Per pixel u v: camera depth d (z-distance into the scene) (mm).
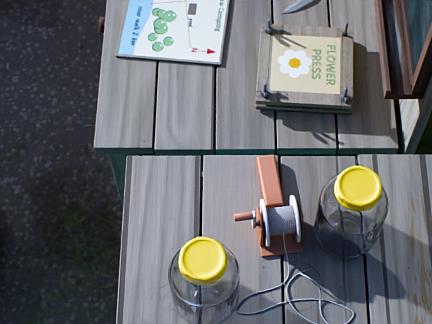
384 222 1370
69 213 2378
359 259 1341
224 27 1699
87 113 2529
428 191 1393
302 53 1627
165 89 1640
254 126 1597
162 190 1406
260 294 1318
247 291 1321
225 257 1158
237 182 1410
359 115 1602
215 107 1765
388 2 1501
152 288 1327
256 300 1314
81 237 2343
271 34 1650
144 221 1381
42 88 2575
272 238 1356
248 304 1311
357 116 1601
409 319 1293
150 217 1384
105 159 2455
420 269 1331
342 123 1595
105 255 2316
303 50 1630
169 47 1679
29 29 2681
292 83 1595
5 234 2353
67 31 2673
